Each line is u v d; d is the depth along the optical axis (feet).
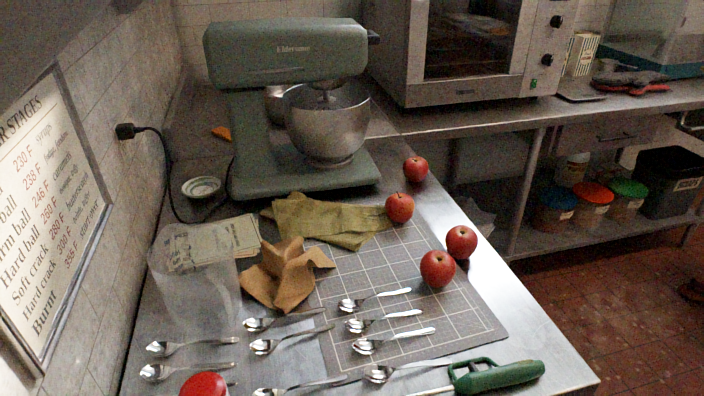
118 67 2.746
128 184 2.619
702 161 6.550
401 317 2.309
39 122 1.616
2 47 0.983
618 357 5.440
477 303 2.390
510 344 2.162
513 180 7.882
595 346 5.591
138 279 2.543
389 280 2.552
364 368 1.993
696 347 5.545
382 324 2.269
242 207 3.241
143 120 3.177
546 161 8.183
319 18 3.094
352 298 2.430
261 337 2.211
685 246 7.201
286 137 4.313
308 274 2.378
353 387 1.967
